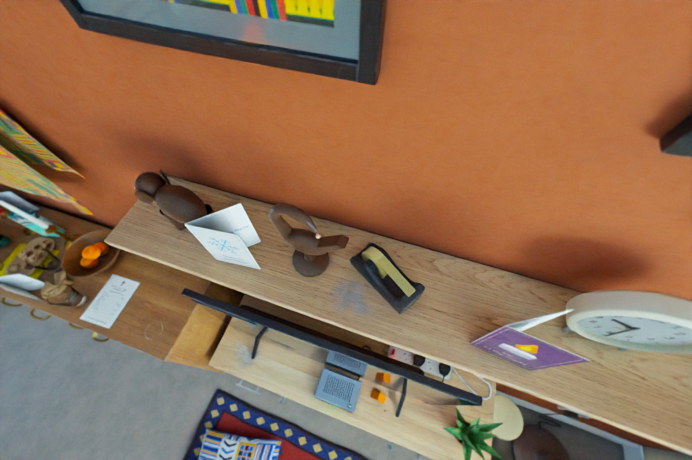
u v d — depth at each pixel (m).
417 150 0.437
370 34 0.303
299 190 0.636
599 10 0.252
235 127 0.532
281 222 0.537
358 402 1.345
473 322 0.571
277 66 0.371
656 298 0.422
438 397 0.959
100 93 0.585
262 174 0.632
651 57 0.267
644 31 0.255
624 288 0.544
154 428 1.750
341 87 0.391
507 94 0.328
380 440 1.683
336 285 0.618
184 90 0.496
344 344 1.055
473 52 0.305
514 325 0.445
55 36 0.497
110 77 0.534
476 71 0.319
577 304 0.488
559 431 1.682
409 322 0.576
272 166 0.595
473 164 0.424
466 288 0.605
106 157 0.829
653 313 0.415
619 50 0.269
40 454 1.718
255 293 0.615
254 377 1.410
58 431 1.767
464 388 1.359
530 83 0.312
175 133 0.613
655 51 0.263
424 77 0.343
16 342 2.028
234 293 1.603
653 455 1.510
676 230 0.406
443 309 0.586
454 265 0.631
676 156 0.328
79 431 1.761
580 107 0.316
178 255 0.665
